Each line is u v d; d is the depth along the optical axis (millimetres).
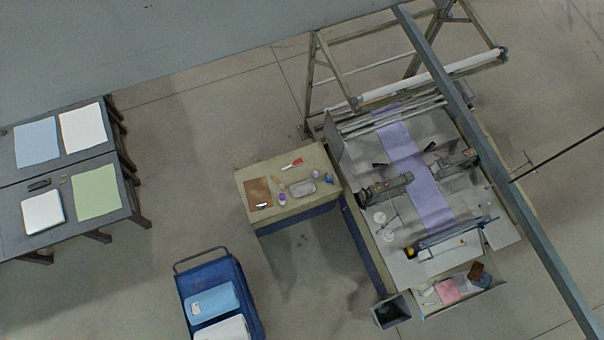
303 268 4338
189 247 4395
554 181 4763
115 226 4463
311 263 4359
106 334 4060
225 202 4589
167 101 5050
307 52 5363
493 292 4285
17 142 3993
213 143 4853
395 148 3888
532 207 3568
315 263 4360
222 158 4784
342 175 3821
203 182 4671
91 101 4184
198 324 3357
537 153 4892
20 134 4027
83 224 3713
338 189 3730
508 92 5200
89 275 4266
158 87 5122
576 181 4768
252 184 3727
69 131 4049
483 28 3116
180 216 4519
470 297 3687
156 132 4891
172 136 4876
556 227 4559
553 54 5436
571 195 4703
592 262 4422
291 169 3792
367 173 3793
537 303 4253
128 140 4845
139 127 4911
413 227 3613
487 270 3781
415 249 3511
